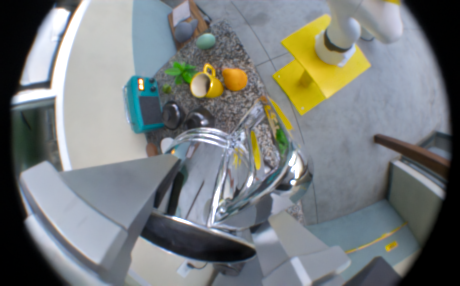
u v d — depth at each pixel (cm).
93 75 31.9
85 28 21.2
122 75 46.8
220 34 38.4
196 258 8.7
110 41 38.3
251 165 5.3
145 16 63.6
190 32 80.7
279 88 109.6
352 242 63.6
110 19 34.7
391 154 67.9
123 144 42.9
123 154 41.8
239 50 37.6
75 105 24.7
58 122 19.0
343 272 41.6
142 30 60.9
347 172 96.2
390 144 53.0
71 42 17.9
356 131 86.6
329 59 37.3
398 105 55.3
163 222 10.2
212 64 42.3
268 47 103.4
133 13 51.5
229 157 9.2
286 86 105.6
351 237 69.6
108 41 37.1
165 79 52.2
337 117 93.1
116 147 39.6
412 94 38.9
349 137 90.9
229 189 6.7
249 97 40.1
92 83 31.7
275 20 91.9
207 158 8.2
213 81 35.0
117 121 42.3
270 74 109.7
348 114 87.6
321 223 114.0
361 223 74.9
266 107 7.3
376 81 65.1
